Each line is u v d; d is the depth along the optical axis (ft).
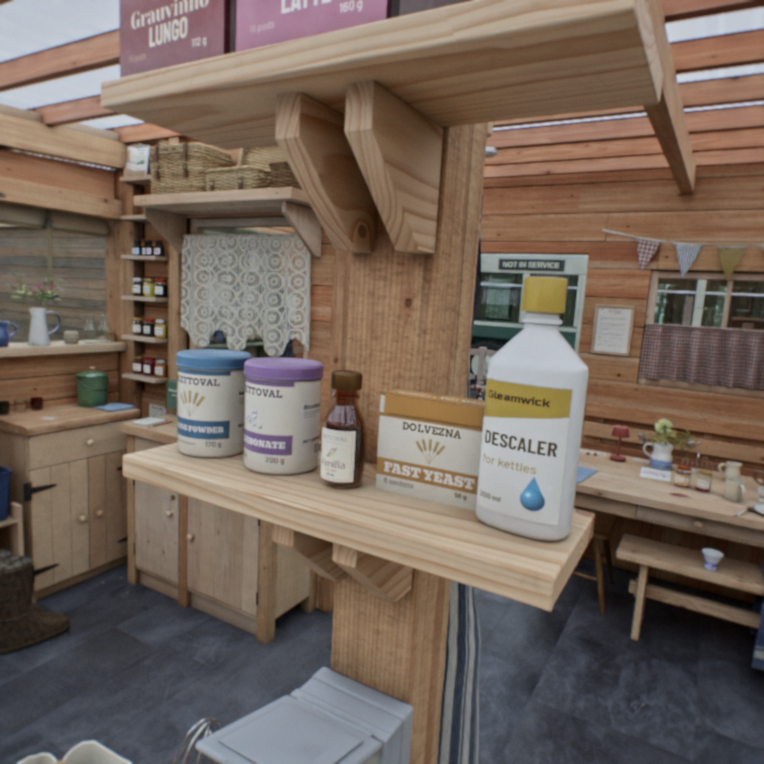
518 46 1.018
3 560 8.192
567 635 9.428
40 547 9.342
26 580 8.142
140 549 10.027
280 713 1.620
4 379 9.810
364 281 1.692
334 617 1.876
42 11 6.053
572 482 1.212
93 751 2.335
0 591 7.937
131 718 7.079
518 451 1.217
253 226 9.863
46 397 10.423
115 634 8.751
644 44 0.994
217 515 8.959
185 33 1.374
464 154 1.625
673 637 9.549
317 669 8.208
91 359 11.083
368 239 1.633
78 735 6.767
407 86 1.239
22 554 8.941
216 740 1.450
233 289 9.840
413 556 1.203
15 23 6.314
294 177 8.057
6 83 7.493
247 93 1.342
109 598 9.738
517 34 0.973
